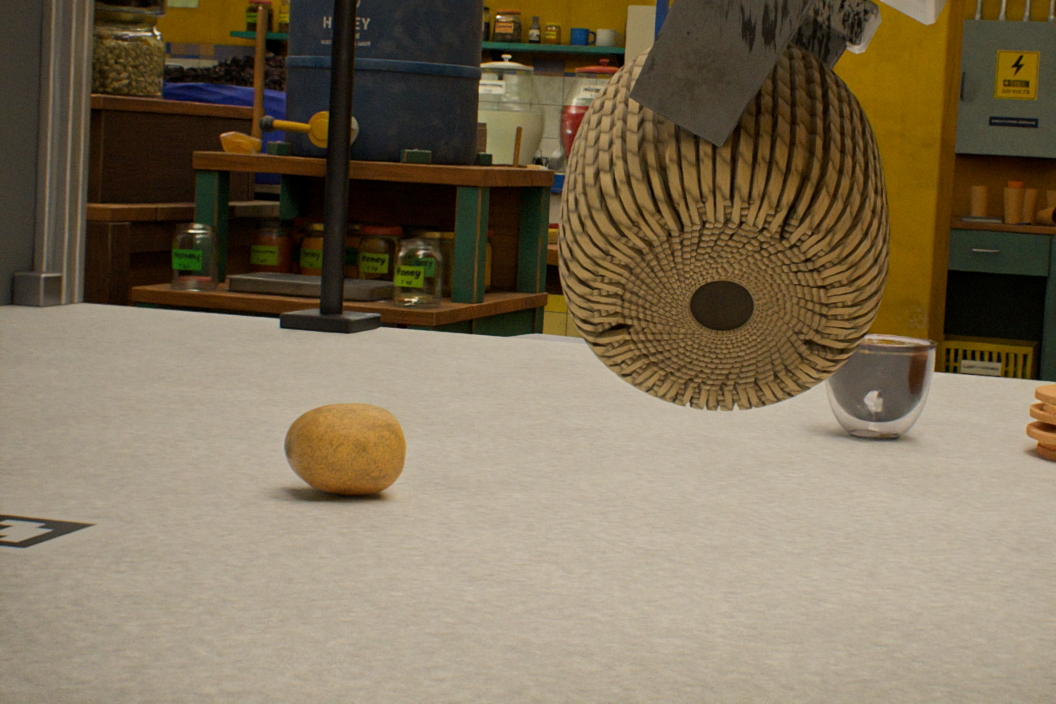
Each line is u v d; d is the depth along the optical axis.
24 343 1.308
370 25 2.982
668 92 0.409
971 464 1.003
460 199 2.939
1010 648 0.621
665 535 0.771
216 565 0.675
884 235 0.428
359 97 2.989
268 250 3.095
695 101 0.408
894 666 0.590
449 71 3.036
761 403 0.437
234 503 0.789
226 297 2.864
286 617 0.608
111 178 3.013
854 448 1.036
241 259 3.438
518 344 1.480
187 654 0.560
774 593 0.679
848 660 0.594
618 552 0.734
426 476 0.876
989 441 1.093
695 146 0.410
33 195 1.591
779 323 0.422
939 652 0.610
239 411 1.047
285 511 0.778
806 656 0.596
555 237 4.089
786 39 0.403
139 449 0.907
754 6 0.403
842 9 0.485
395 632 0.597
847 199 0.415
